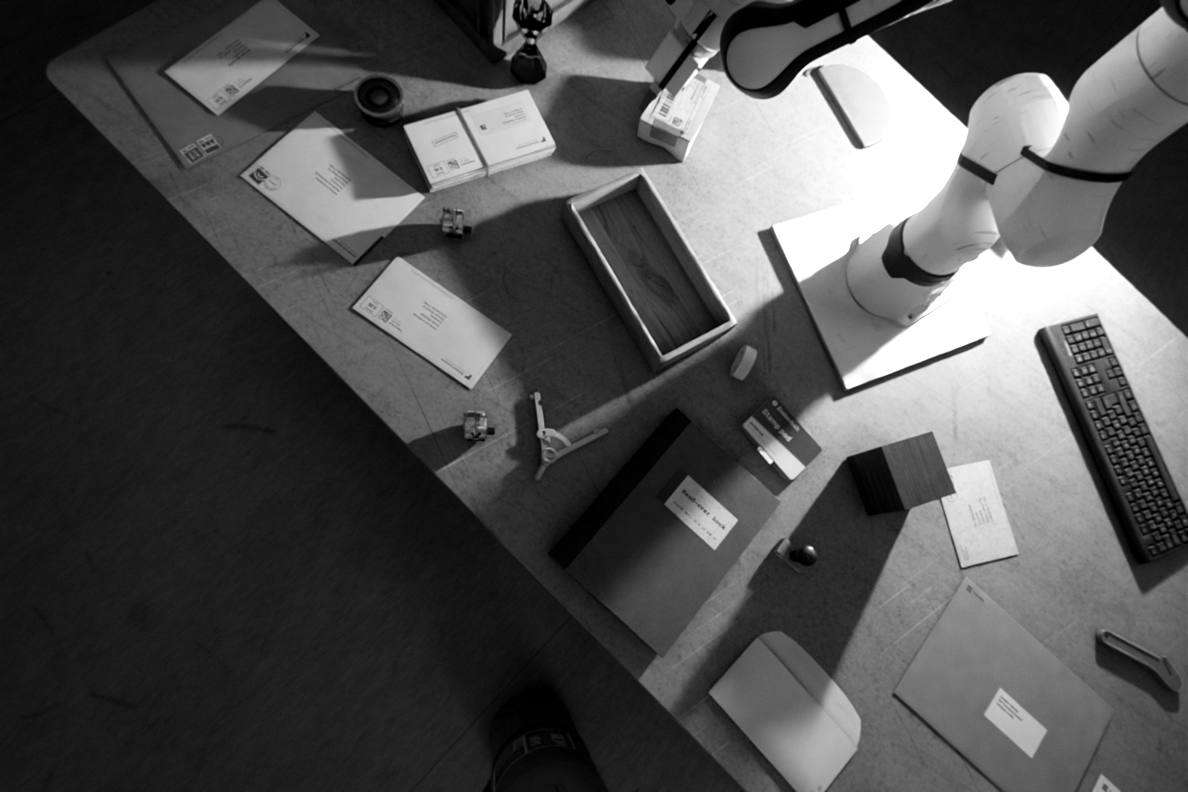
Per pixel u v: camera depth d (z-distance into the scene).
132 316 1.677
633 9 1.216
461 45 1.134
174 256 1.730
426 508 1.696
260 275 0.981
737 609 0.992
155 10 1.049
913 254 1.004
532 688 1.641
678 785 1.649
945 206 0.925
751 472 1.047
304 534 1.630
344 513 1.658
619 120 1.155
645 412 1.039
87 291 1.672
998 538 1.095
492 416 0.994
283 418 1.685
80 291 1.669
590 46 1.180
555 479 0.989
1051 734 1.030
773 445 1.045
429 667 1.611
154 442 1.618
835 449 1.082
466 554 1.687
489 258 1.052
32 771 1.424
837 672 0.997
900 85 1.288
